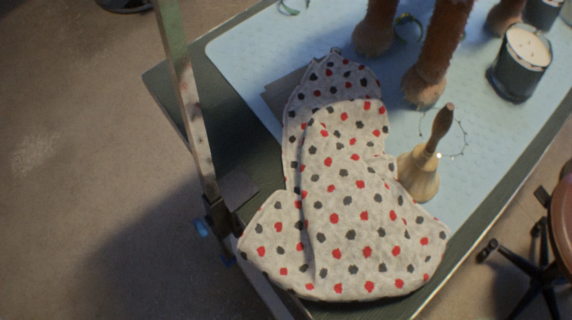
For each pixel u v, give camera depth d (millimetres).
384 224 559
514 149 671
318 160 621
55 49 1869
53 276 1339
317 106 689
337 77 720
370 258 551
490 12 799
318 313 559
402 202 611
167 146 1578
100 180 1515
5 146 1608
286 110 707
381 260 552
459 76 751
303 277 566
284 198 620
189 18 1918
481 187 639
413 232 598
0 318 1263
